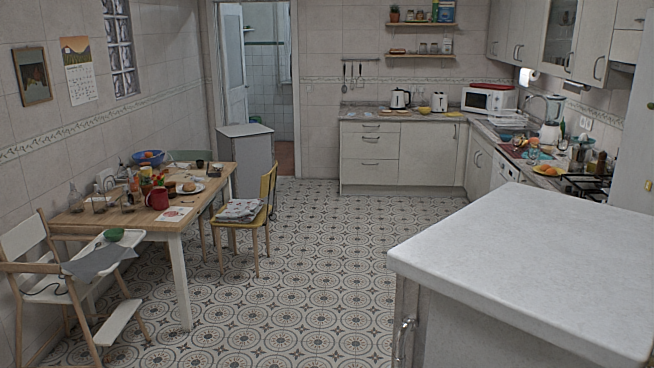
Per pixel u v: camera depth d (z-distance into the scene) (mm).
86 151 2838
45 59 2402
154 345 2564
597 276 832
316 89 4984
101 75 2984
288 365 2416
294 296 3041
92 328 2702
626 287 794
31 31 2299
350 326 2732
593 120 3095
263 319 2802
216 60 4949
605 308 736
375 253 3608
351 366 2406
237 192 3936
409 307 959
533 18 3395
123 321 2241
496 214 1115
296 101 5037
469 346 867
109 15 3093
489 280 827
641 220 1069
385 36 4731
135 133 3483
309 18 4724
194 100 4743
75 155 2723
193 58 4678
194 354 2496
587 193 2255
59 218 2478
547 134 3321
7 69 2143
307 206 4549
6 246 1987
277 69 6705
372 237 3879
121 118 3264
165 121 4033
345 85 4882
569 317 716
